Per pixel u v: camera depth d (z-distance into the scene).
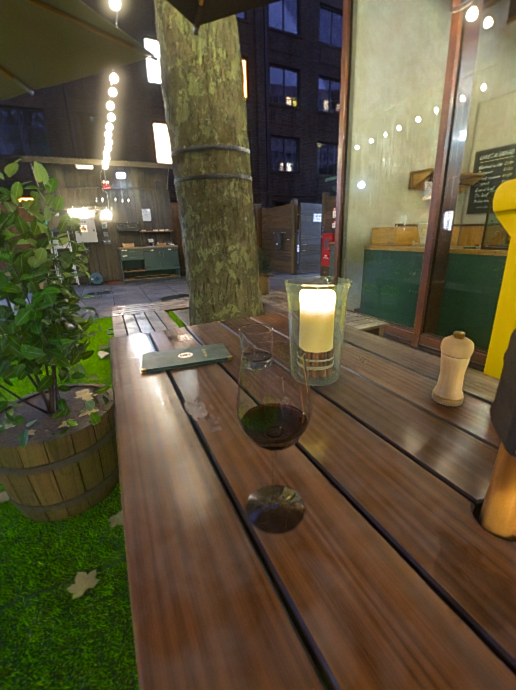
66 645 0.836
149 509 0.372
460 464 0.429
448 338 0.559
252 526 0.348
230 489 0.403
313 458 0.454
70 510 1.216
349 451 0.464
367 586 0.283
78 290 6.936
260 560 0.313
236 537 0.335
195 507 0.374
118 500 1.329
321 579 0.290
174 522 0.354
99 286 7.426
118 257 8.004
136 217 7.915
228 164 1.976
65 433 1.124
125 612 0.913
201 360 0.796
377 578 0.289
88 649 0.824
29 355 0.922
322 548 0.320
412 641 0.241
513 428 0.271
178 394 0.675
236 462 0.448
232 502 0.398
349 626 0.253
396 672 0.223
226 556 0.314
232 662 0.232
